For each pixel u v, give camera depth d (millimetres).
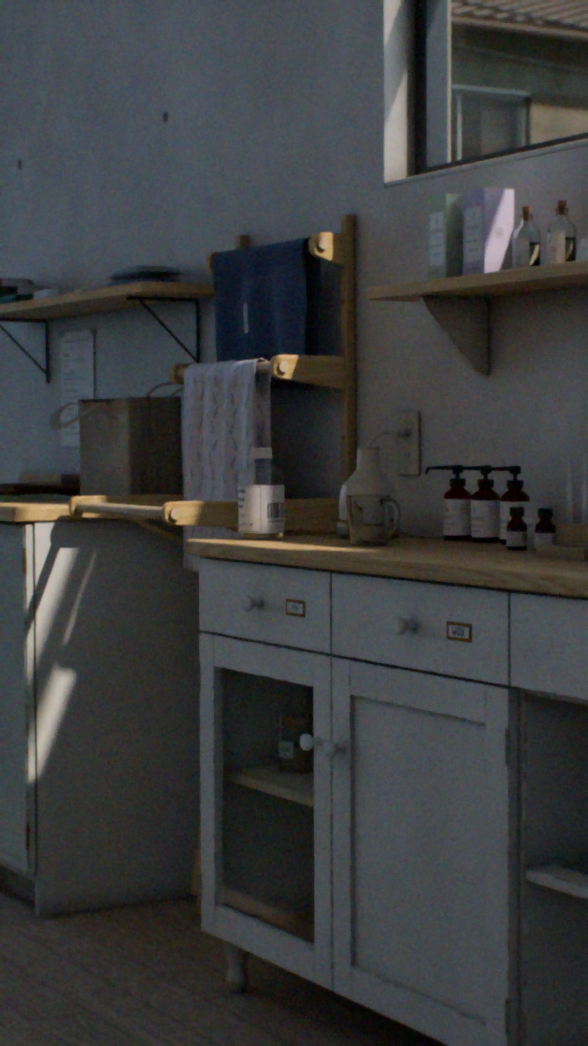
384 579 3016
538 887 2770
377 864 3070
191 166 4511
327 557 3135
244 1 4272
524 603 2707
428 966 2952
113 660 4221
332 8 3956
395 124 3813
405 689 2974
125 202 4822
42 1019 3424
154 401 4286
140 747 4260
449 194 3408
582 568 2725
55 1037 3321
